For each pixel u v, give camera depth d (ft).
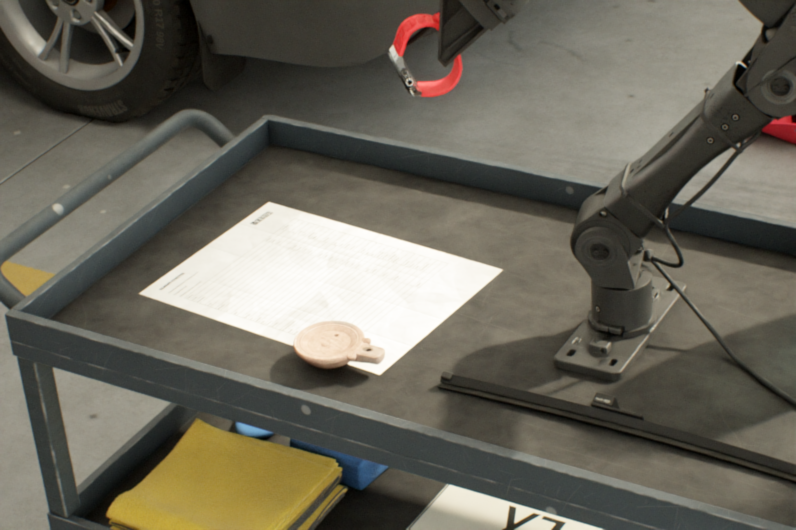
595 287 6.726
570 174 13.778
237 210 7.804
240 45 14.019
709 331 6.805
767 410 6.380
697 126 6.302
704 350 6.707
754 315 6.870
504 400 6.519
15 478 11.181
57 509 7.467
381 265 7.354
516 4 6.202
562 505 6.066
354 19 13.424
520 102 14.804
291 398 6.468
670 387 6.535
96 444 11.412
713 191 13.420
